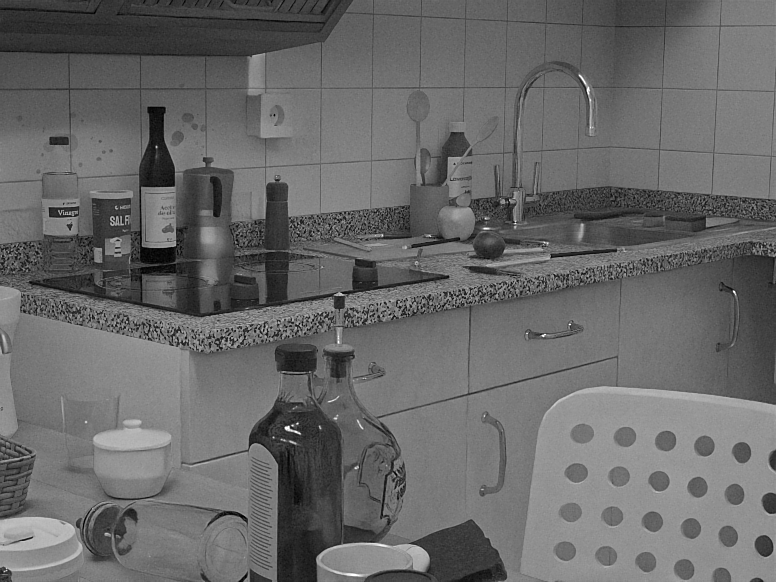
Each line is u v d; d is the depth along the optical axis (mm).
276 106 2723
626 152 3608
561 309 2550
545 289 2437
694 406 1745
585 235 3237
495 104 3269
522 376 2485
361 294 2199
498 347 2424
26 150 2359
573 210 3529
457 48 3146
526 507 2540
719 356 3001
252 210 2749
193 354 1920
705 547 1721
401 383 2246
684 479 1743
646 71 3544
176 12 2269
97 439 1687
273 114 2727
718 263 2952
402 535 2291
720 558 1708
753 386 3130
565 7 3426
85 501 1674
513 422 2481
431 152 3121
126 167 2514
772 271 3135
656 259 2693
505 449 2396
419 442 2296
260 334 1952
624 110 3599
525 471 2525
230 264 2459
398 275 2361
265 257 2554
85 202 2458
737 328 2953
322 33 2539
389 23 2974
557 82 3437
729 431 1721
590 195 3575
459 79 3163
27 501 1671
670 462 1753
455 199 3103
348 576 1177
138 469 1665
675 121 3505
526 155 3378
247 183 2731
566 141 3492
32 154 2368
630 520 1767
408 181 3076
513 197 3148
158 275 2321
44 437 1954
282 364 1258
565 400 1787
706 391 2977
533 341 2498
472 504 2420
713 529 1717
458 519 2396
